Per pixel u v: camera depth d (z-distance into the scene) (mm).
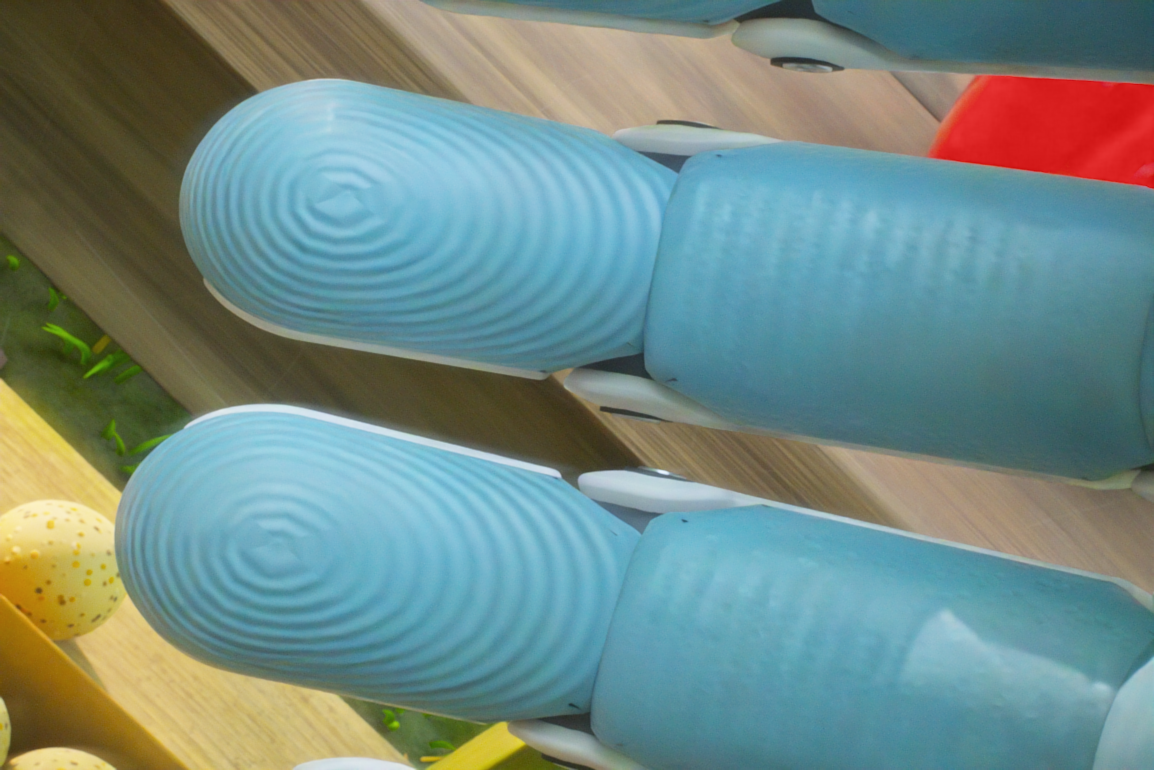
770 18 105
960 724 91
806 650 94
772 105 312
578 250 103
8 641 709
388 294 102
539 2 101
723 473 267
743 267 102
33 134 323
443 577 94
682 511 101
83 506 766
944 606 94
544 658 96
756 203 103
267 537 92
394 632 94
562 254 103
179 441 96
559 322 104
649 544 98
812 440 109
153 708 794
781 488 265
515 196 102
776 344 102
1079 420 99
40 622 746
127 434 1304
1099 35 97
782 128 309
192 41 307
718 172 104
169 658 816
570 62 275
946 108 364
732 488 267
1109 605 93
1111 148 271
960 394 100
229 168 101
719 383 105
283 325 104
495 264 102
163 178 319
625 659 96
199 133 314
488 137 103
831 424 105
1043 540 283
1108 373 97
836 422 104
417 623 94
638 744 97
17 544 742
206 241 102
